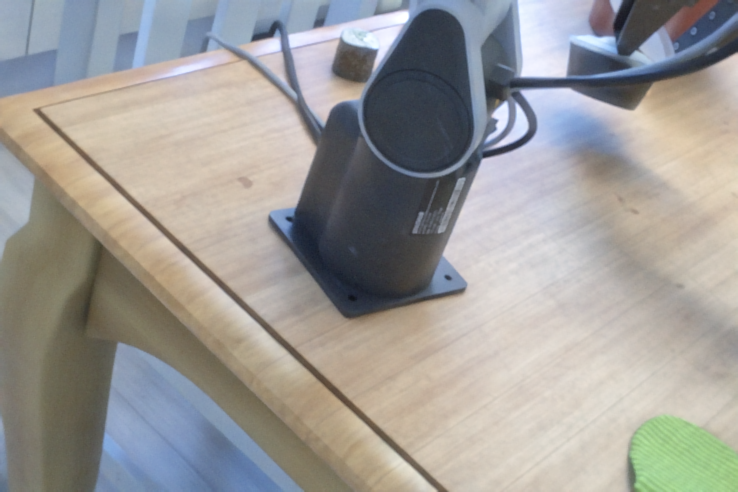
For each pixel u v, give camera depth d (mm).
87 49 929
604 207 774
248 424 633
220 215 635
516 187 758
